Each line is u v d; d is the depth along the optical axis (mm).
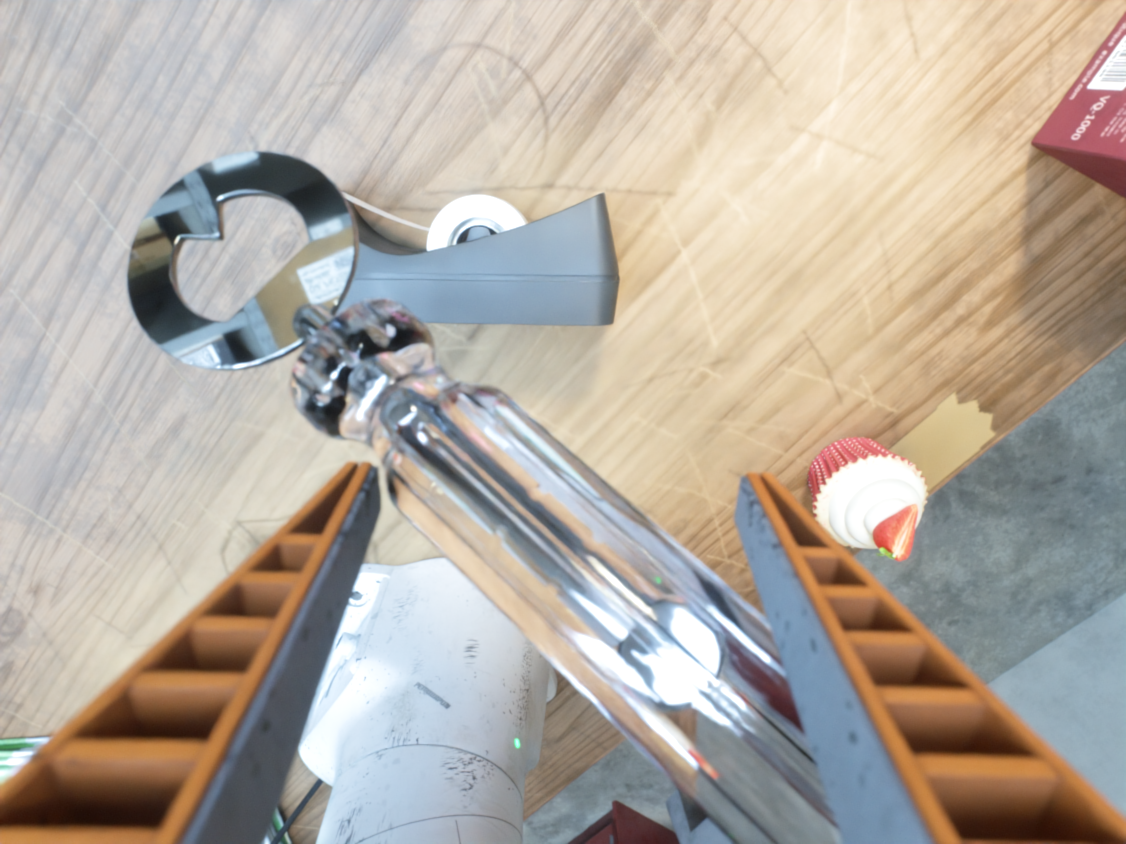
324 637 90
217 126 371
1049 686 1708
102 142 374
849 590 89
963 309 423
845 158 383
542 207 392
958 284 416
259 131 372
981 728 74
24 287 408
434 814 349
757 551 107
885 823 66
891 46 359
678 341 429
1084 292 419
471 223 371
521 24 352
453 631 453
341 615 97
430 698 409
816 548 98
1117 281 417
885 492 416
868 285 415
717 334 428
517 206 392
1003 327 429
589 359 434
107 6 346
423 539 494
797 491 480
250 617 89
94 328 420
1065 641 1739
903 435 461
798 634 89
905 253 407
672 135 376
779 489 112
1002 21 355
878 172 387
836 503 431
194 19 349
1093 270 413
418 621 458
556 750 594
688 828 1907
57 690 553
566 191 388
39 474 465
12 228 393
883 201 394
